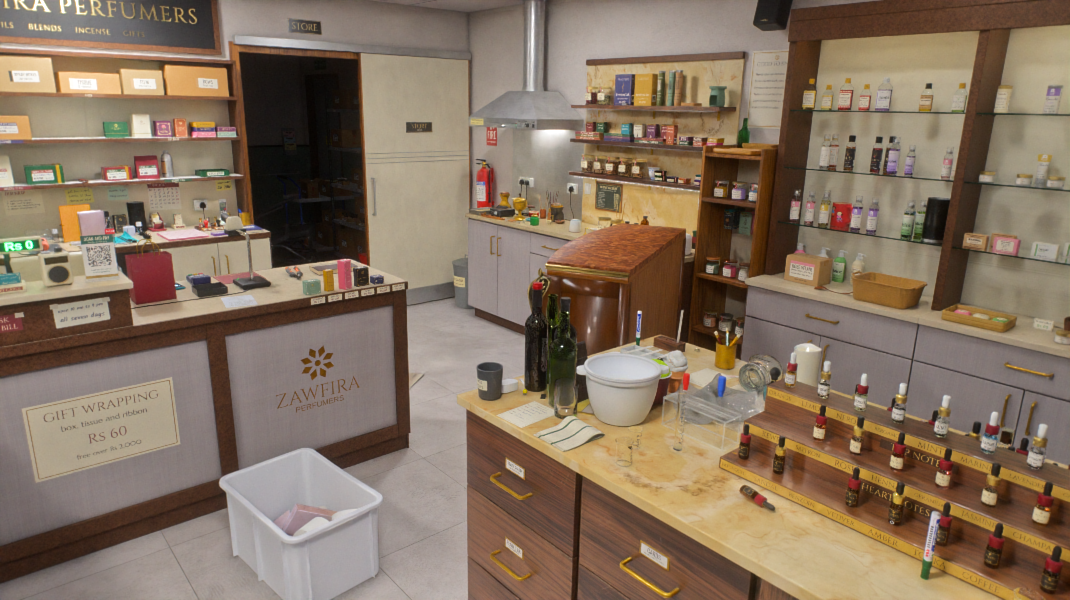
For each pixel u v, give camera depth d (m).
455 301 6.311
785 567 1.325
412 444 3.727
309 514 2.726
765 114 4.098
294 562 2.411
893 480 1.456
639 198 4.925
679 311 4.025
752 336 3.888
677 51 4.504
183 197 4.914
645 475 1.648
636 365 2.007
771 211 3.874
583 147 5.280
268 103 8.787
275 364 3.108
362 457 3.523
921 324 3.178
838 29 3.421
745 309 3.998
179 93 4.585
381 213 5.907
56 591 2.567
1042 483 1.327
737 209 4.247
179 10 4.657
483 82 6.097
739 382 2.223
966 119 3.079
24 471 2.566
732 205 4.331
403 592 2.596
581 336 3.030
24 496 2.583
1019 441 2.961
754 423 1.703
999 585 1.246
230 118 4.976
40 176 4.217
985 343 3.001
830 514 1.480
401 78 5.763
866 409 1.625
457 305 6.278
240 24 4.935
